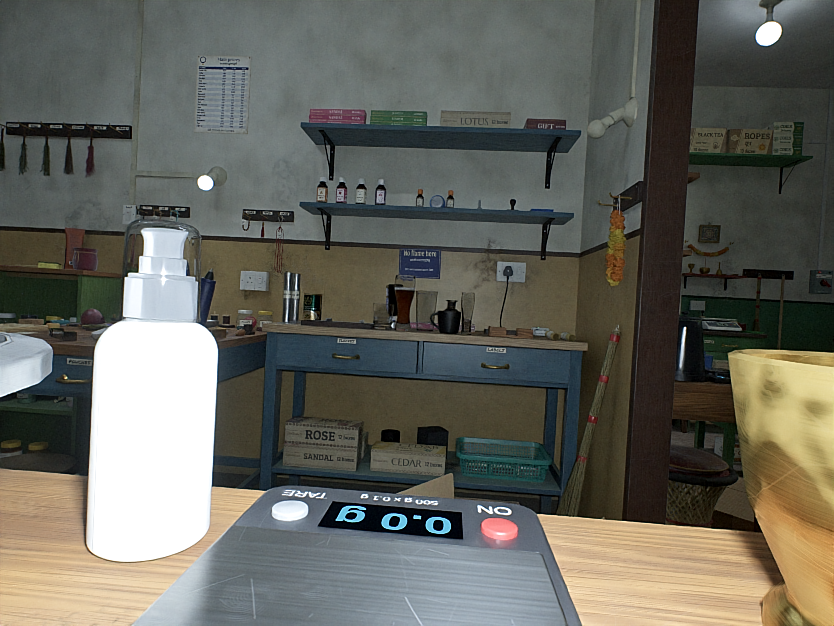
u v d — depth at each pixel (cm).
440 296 229.8
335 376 234.0
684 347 175.2
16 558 19.6
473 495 230.0
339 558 15.1
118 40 239.5
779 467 15.2
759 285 456.2
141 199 239.7
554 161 225.2
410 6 229.0
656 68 146.4
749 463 16.8
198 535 21.1
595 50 217.6
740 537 25.2
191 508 20.7
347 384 233.6
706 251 467.6
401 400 231.8
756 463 16.3
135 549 19.4
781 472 15.1
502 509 21.5
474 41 227.1
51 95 242.4
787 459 14.8
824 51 395.6
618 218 154.6
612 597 19.2
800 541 14.9
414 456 194.7
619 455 159.6
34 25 242.5
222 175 234.6
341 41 231.6
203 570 14.1
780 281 463.1
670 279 146.9
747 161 449.5
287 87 233.8
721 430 428.6
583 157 224.3
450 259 229.3
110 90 240.1
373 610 12.7
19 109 243.7
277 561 14.8
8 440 228.4
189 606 12.4
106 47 240.0
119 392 19.2
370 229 231.8
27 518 23.0
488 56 226.7
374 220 231.6
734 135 438.0
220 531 22.8
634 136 162.3
